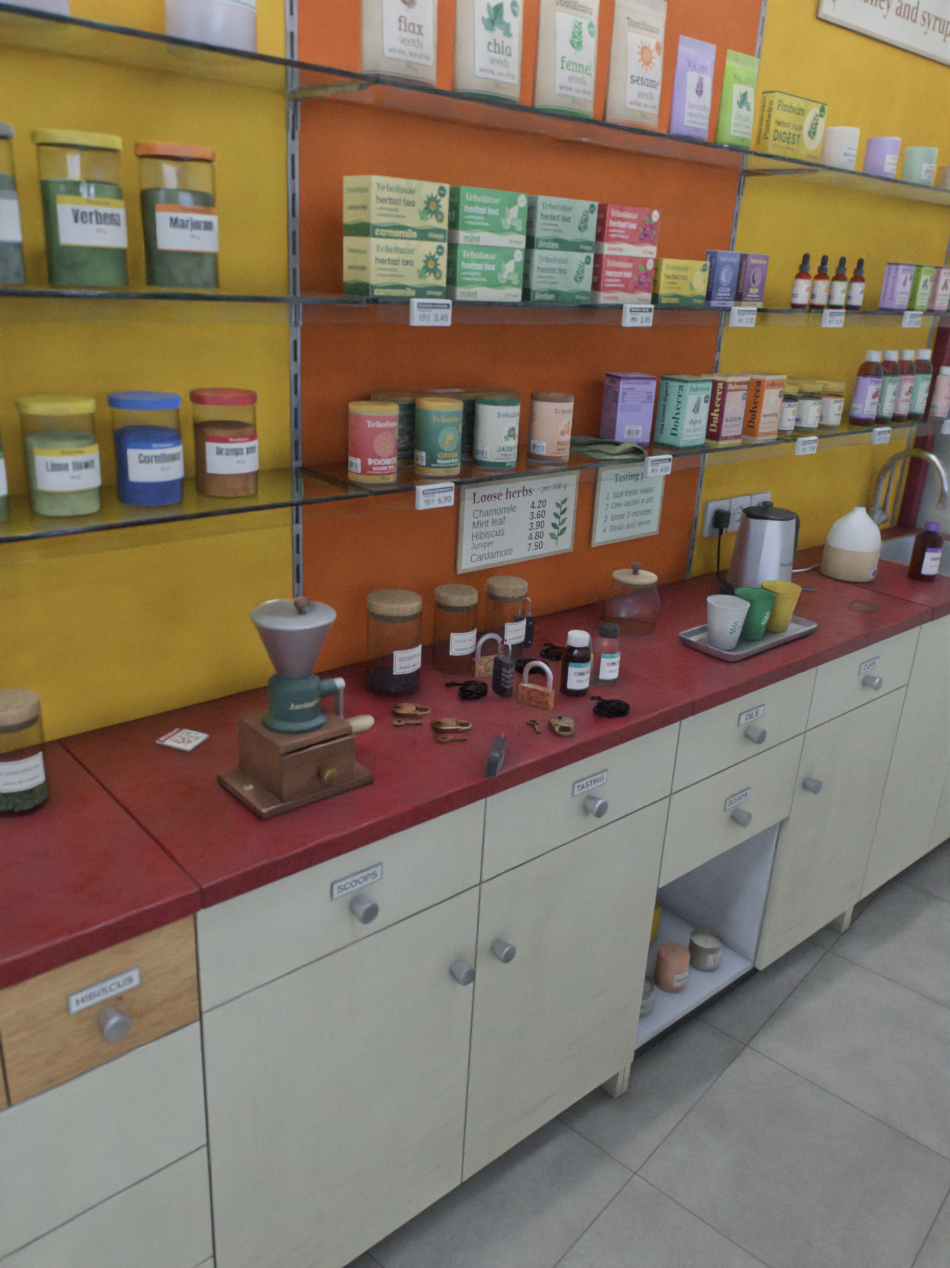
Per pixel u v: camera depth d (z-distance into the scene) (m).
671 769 1.733
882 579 2.421
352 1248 1.538
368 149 1.462
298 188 1.407
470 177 1.595
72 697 1.415
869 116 2.259
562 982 1.708
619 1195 1.799
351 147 1.443
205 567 1.493
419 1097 1.535
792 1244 1.725
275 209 1.396
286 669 1.255
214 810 1.263
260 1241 1.390
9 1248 1.111
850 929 2.577
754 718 1.869
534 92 1.446
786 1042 2.182
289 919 1.241
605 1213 1.763
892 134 2.340
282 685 1.263
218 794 1.301
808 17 2.018
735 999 2.304
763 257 1.865
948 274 2.351
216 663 1.556
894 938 2.551
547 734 1.519
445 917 1.444
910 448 2.881
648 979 2.095
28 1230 1.121
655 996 2.126
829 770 2.166
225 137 1.320
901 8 2.202
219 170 1.328
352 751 1.311
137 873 1.128
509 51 1.364
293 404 1.506
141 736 1.443
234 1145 1.298
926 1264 1.703
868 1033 2.222
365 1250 1.563
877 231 2.423
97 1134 1.144
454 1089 1.591
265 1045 1.280
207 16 1.110
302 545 1.593
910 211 2.495
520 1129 1.763
